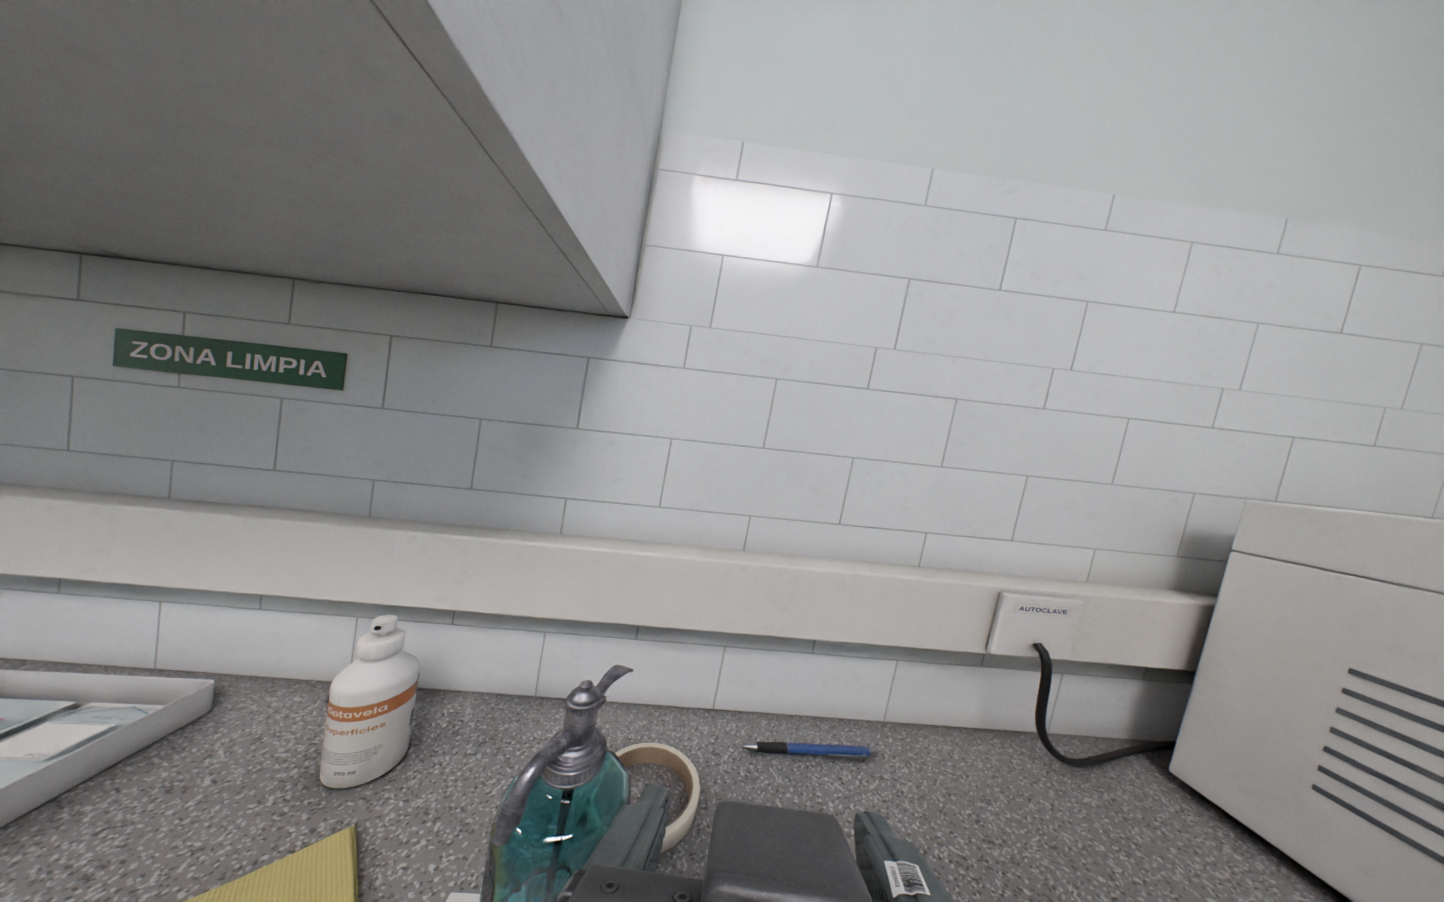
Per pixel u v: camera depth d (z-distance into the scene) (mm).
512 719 388
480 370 395
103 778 289
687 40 385
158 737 324
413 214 233
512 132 160
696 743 382
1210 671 378
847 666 435
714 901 70
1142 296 415
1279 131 415
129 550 353
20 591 394
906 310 406
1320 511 329
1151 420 426
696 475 412
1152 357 421
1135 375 422
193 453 390
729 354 403
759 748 377
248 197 233
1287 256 418
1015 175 408
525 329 393
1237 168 416
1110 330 417
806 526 421
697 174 388
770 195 392
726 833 86
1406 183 425
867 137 399
